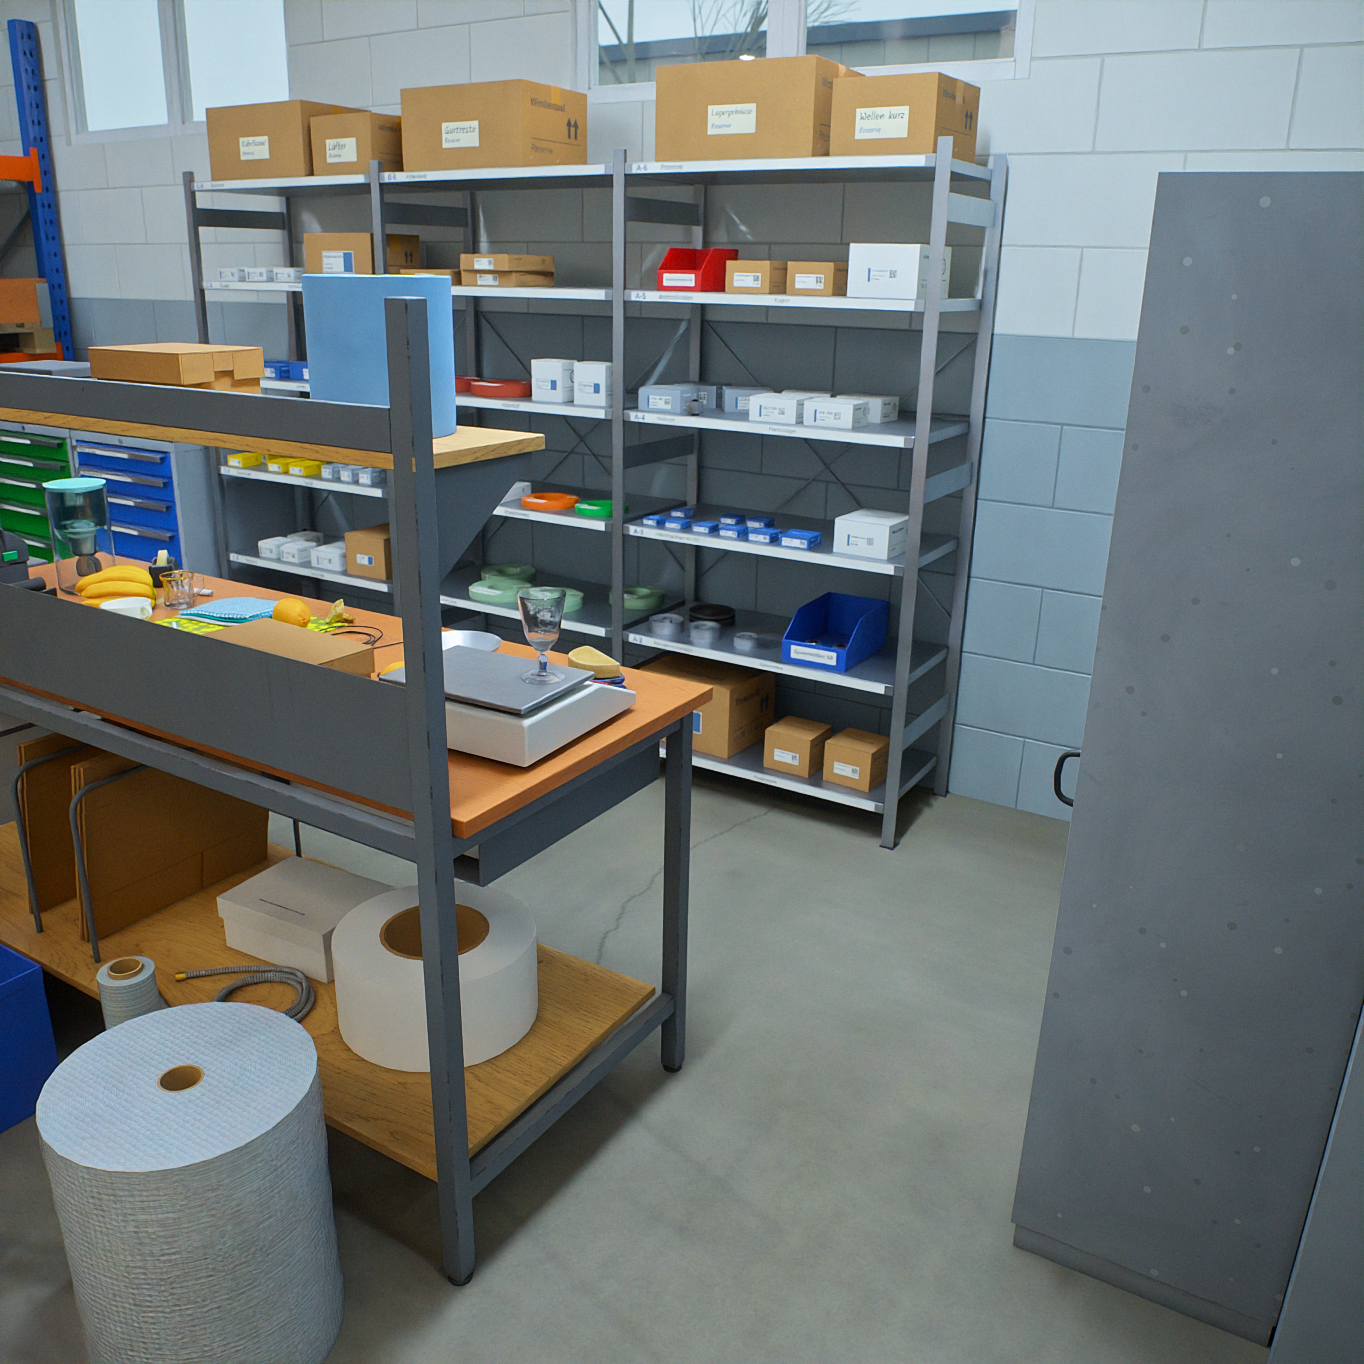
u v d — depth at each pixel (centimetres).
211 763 201.1
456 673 204.5
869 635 370.4
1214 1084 184.4
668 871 243.3
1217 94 305.3
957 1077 258.6
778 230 379.7
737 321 396.2
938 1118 245.8
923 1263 208.9
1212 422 159.1
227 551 494.2
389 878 338.3
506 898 247.6
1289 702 163.6
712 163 331.4
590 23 398.6
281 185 419.4
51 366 212.4
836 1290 203.0
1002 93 333.0
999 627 377.1
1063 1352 191.1
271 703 187.9
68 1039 264.0
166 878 274.1
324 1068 222.7
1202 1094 185.9
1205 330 156.5
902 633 340.5
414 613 162.6
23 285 548.7
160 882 273.0
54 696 227.5
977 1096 252.6
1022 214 339.4
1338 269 146.5
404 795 177.0
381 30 439.8
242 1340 172.0
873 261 318.3
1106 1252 203.0
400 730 173.5
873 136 311.1
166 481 483.9
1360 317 146.6
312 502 529.0
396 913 240.9
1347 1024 171.0
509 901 246.5
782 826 375.3
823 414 339.1
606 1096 250.7
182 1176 159.3
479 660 211.4
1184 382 159.6
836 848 361.6
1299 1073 176.7
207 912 275.4
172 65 506.3
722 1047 267.5
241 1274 168.7
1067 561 360.0
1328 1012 172.0
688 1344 191.9
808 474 397.7
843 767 369.9
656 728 218.6
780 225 378.8
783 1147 236.9
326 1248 184.3
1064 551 359.7
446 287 168.3
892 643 386.5
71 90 545.6
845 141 315.7
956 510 374.1
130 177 535.4
